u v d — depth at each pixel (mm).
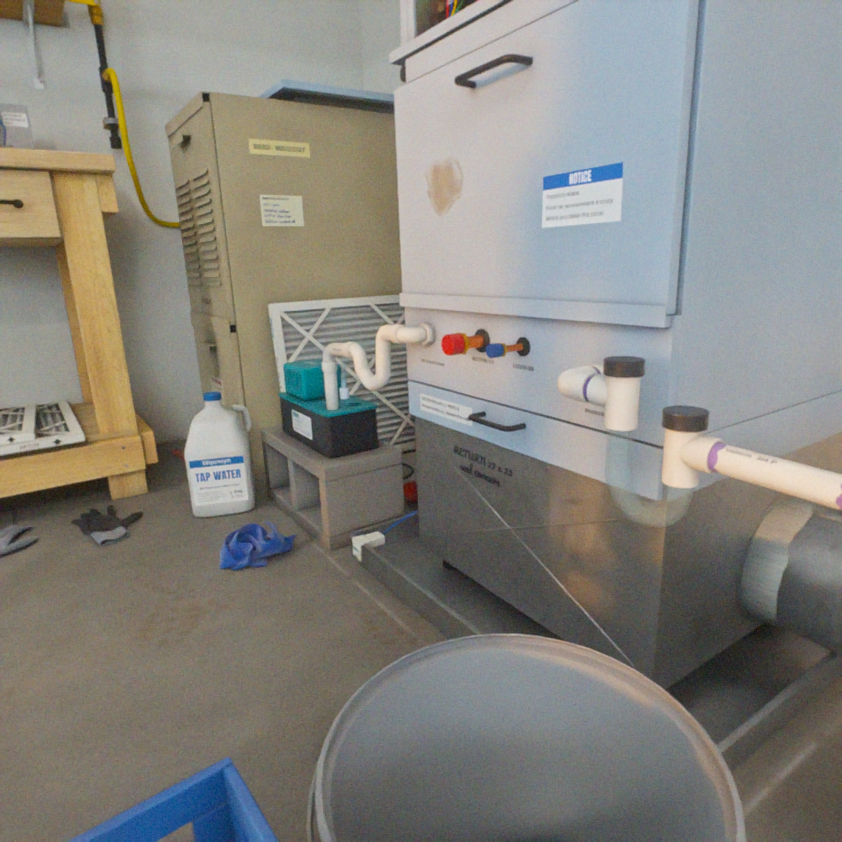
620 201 646
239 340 1639
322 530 1295
